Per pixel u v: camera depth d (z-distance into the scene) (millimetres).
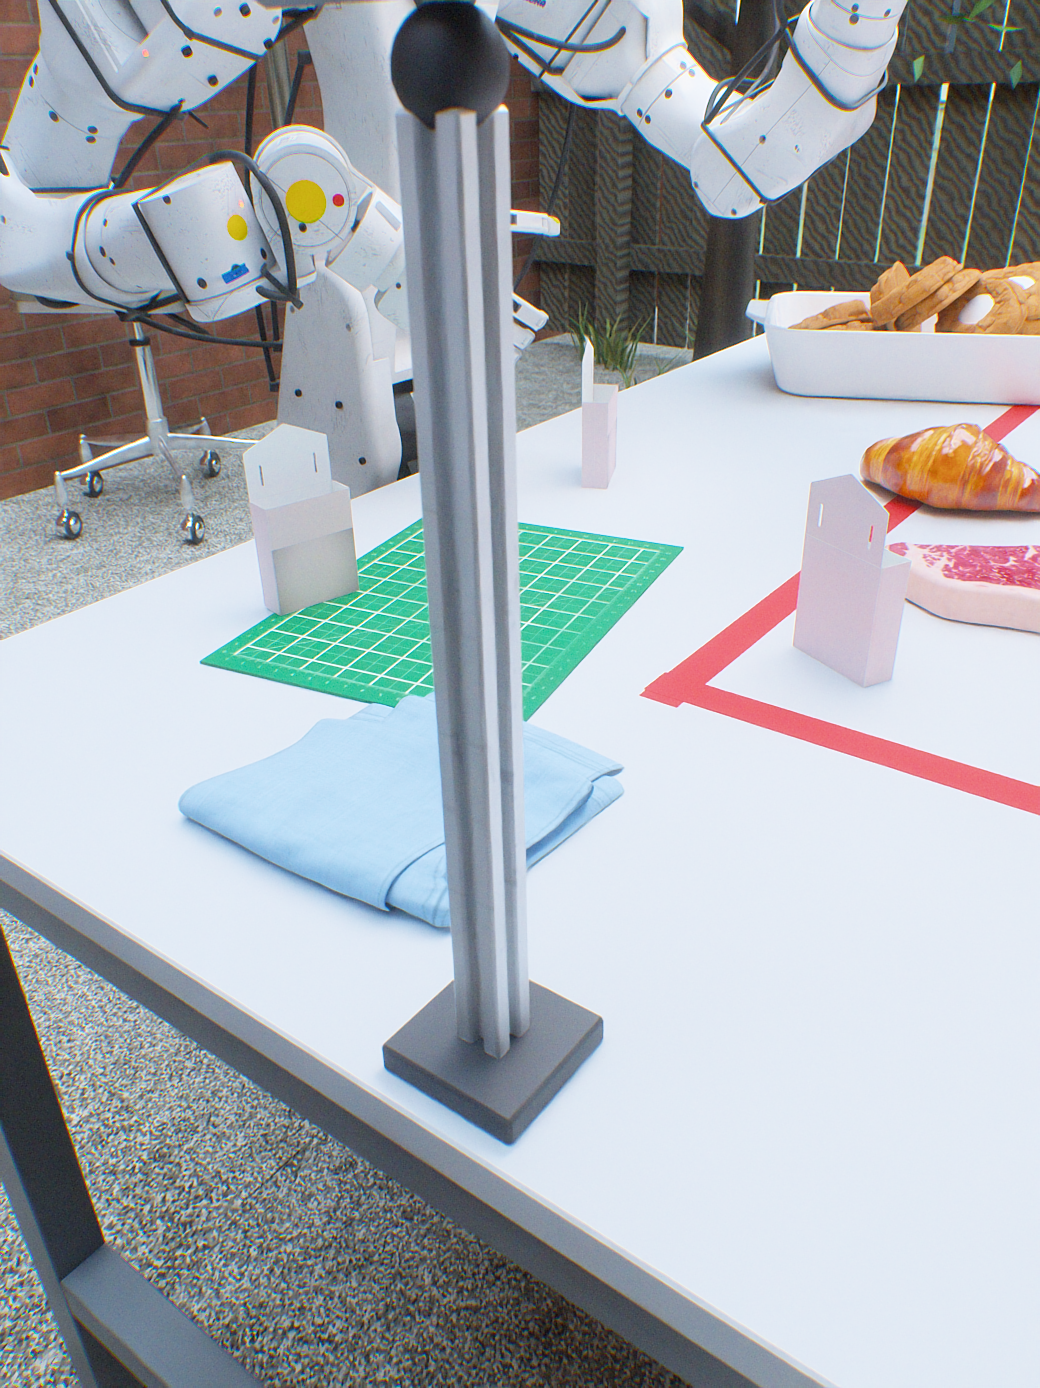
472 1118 380
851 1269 333
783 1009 425
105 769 587
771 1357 314
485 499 293
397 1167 430
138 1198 1173
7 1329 1052
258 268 838
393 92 989
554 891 490
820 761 578
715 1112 384
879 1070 398
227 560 842
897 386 1188
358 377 1090
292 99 1032
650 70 1121
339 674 670
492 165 260
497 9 1049
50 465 3280
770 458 1034
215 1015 451
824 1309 322
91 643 721
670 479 987
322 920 477
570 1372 1003
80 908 492
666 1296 334
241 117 3452
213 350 3616
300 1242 1122
